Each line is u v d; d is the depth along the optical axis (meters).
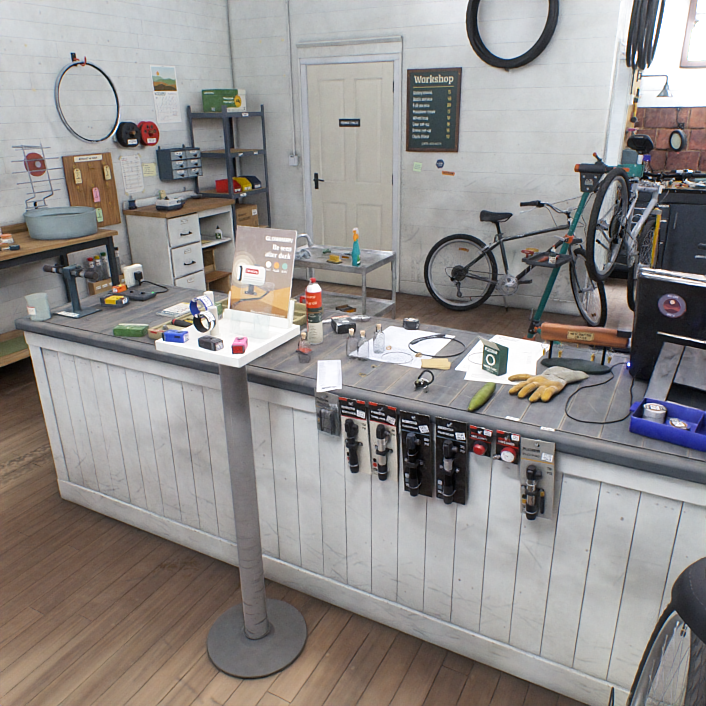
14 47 4.184
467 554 1.912
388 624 2.158
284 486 2.192
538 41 4.569
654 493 1.555
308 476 2.121
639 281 1.774
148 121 5.155
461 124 5.231
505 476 1.758
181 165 5.440
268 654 2.038
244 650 2.052
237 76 6.085
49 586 2.367
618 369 2.006
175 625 2.181
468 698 1.898
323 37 5.546
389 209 5.797
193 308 1.745
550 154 4.981
